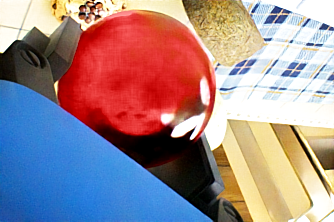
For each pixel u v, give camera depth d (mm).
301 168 1574
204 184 135
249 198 1686
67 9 453
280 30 614
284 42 638
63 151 69
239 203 2120
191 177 141
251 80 685
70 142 74
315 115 843
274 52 649
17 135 64
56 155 67
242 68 654
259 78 688
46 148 66
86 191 64
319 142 1632
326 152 1724
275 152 1568
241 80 677
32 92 80
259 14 576
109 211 64
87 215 59
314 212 1498
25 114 71
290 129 1646
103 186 69
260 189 1604
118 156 85
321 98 797
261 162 1617
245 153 1709
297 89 748
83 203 61
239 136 1756
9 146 60
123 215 66
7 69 97
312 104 807
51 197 57
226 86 670
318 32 644
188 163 148
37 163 61
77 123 84
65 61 114
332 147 1705
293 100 771
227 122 1875
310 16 572
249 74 672
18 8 457
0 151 58
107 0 461
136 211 71
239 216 134
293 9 564
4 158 57
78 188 63
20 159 59
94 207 62
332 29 649
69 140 74
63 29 132
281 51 652
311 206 1390
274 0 544
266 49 637
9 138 62
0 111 66
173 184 146
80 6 456
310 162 1530
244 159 1738
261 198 1618
